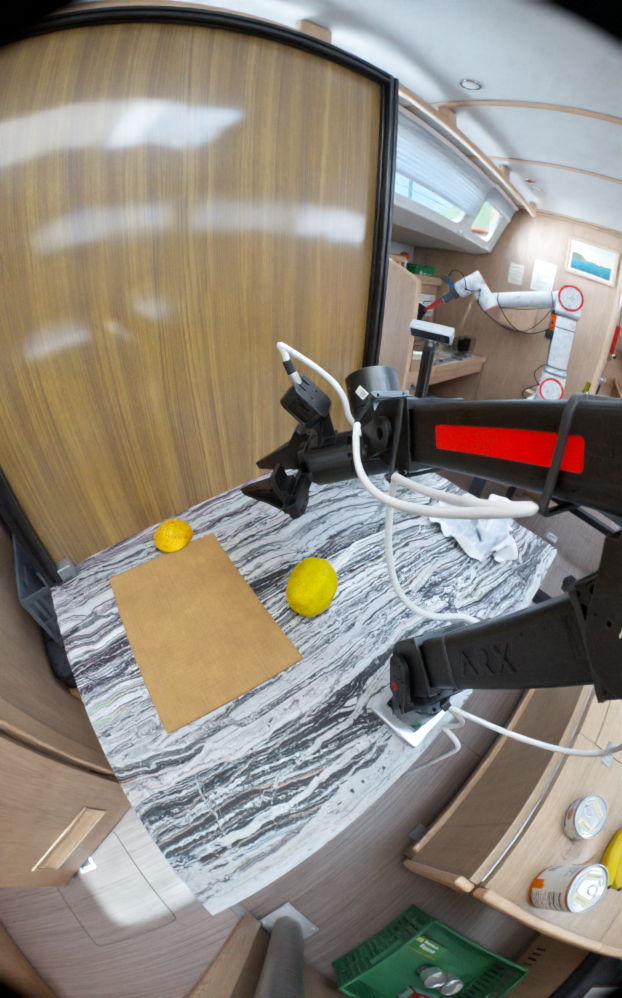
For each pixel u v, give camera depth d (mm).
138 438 518
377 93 326
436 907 534
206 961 348
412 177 827
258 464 467
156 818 257
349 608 507
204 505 681
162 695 378
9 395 330
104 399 442
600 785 338
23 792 378
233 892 200
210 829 258
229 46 148
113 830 691
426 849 514
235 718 370
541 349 1723
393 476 275
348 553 594
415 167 793
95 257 313
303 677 419
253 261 472
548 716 599
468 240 1406
